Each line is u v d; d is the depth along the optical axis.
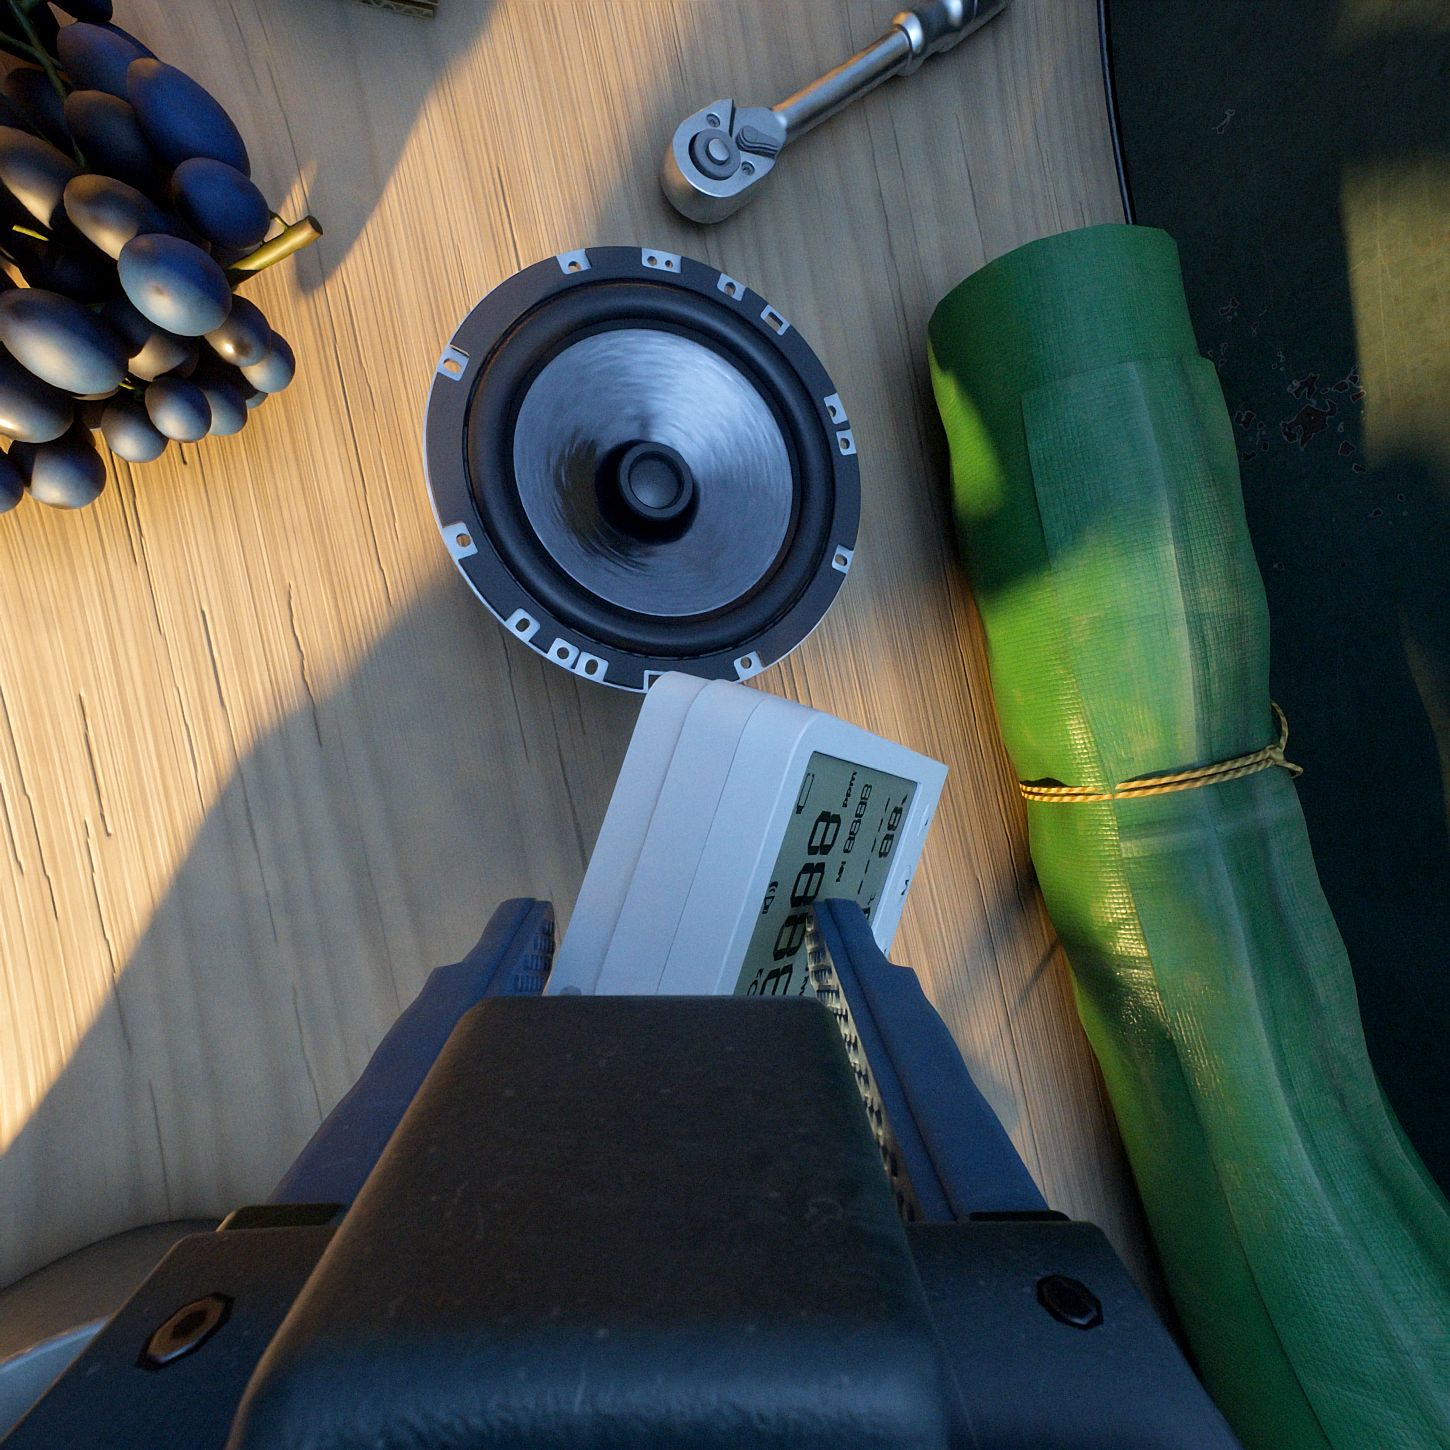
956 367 0.373
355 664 0.331
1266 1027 0.343
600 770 0.362
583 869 0.357
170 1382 0.061
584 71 0.382
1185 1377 0.061
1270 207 0.423
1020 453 0.352
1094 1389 0.060
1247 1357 0.370
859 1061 0.125
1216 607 0.339
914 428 0.431
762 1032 0.064
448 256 0.355
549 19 0.378
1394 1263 0.347
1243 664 0.346
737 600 0.321
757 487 0.333
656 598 0.312
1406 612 0.399
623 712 0.367
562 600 0.292
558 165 0.375
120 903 0.299
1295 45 0.412
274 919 0.316
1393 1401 0.350
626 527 0.323
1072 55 0.484
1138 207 0.486
